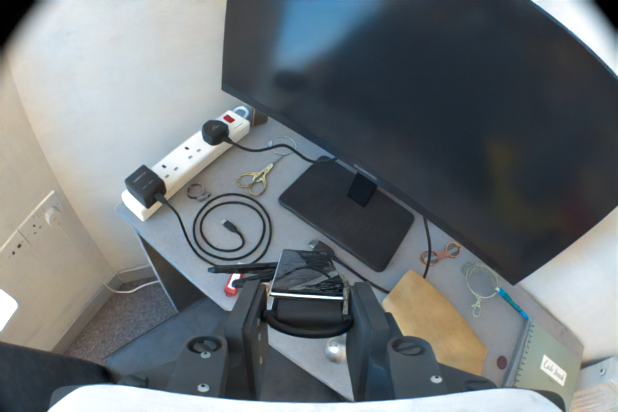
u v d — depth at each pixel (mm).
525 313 587
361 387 94
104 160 681
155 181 501
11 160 471
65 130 548
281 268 150
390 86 377
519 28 229
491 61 277
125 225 928
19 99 408
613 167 248
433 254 623
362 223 608
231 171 623
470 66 297
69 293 912
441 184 437
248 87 515
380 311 99
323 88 437
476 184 401
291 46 410
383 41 336
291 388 699
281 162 656
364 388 94
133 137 668
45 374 375
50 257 751
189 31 502
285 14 373
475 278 616
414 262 605
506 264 454
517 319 590
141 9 413
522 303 612
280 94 489
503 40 250
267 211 596
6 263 576
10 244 563
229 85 535
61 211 708
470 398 50
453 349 513
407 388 65
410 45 321
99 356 1033
